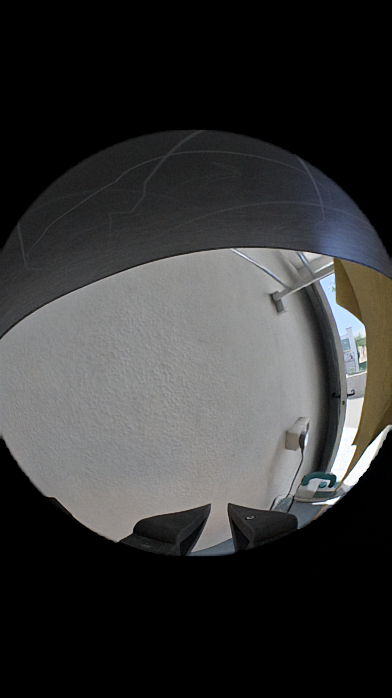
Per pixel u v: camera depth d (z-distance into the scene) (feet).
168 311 0.662
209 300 0.822
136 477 0.370
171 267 0.746
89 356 0.438
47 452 0.197
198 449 0.544
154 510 0.312
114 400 0.445
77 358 0.410
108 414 0.417
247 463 0.651
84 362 0.422
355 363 8.876
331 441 1.987
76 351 0.413
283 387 1.030
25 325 0.281
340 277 0.407
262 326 1.059
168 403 0.547
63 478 0.175
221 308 0.856
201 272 0.861
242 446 0.668
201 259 0.906
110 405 0.432
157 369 0.565
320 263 2.718
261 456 0.723
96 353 0.455
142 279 0.633
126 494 0.305
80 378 0.399
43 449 0.189
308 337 1.858
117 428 0.417
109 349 0.486
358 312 0.343
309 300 3.057
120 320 0.535
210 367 0.699
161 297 0.662
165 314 0.650
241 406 0.737
